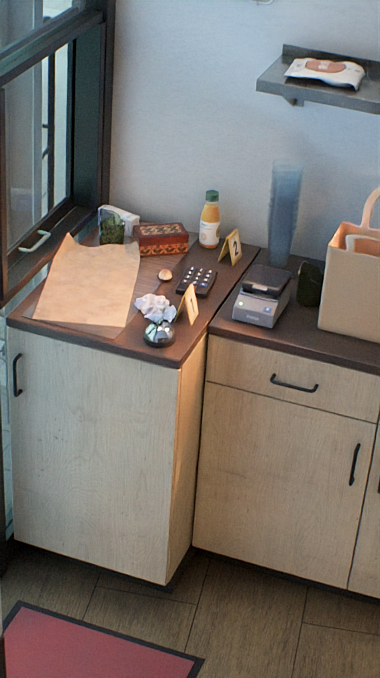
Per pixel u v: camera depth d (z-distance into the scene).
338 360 3.225
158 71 3.543
